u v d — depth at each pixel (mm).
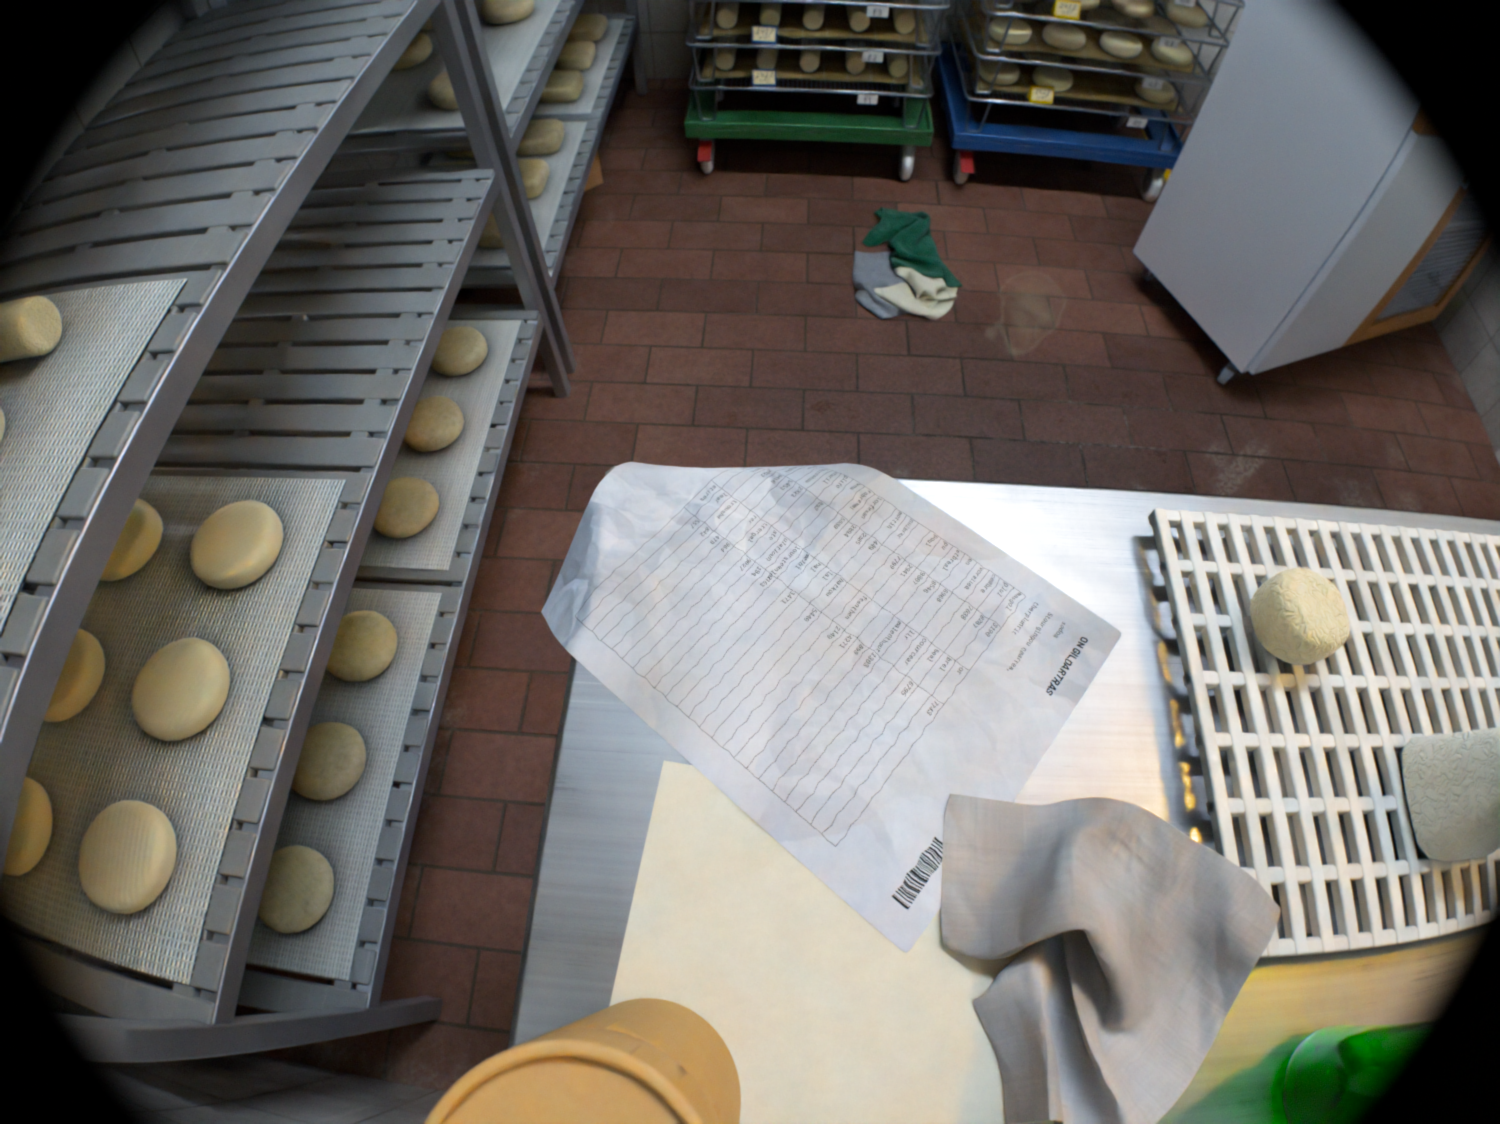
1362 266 1240
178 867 607
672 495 434
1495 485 1460
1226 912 303
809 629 393
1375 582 380
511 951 1069
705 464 1490
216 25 810
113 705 680
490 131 1056
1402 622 390
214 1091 735
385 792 936
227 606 733
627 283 1747
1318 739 337
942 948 319
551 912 328
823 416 1546
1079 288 1732
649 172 1964
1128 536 419
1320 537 394
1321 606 335
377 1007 846
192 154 641
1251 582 379
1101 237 1828
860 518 425
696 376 1602
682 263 1779
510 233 1201
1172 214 1527
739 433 1527
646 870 336
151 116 695
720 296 1721
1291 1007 299
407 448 1203
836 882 332
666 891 332
